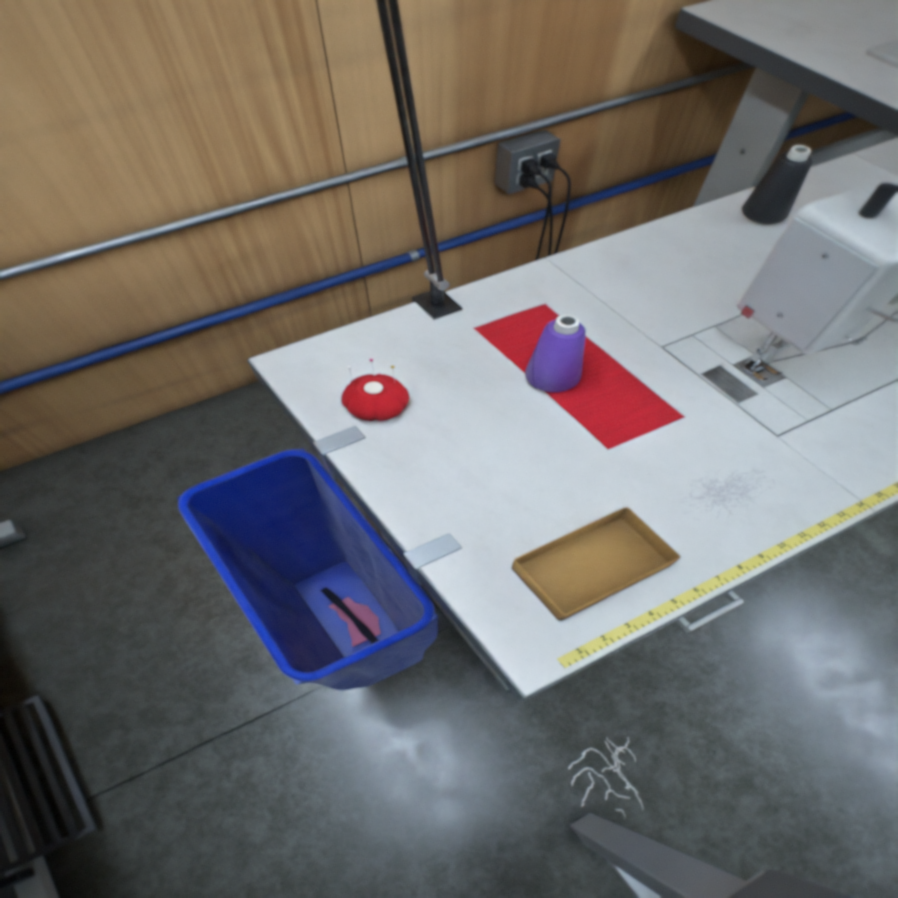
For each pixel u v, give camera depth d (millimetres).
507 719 1226
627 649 1300
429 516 641
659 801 1151
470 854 1106
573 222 1718
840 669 1279
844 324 597
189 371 1532
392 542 650
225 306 1407
